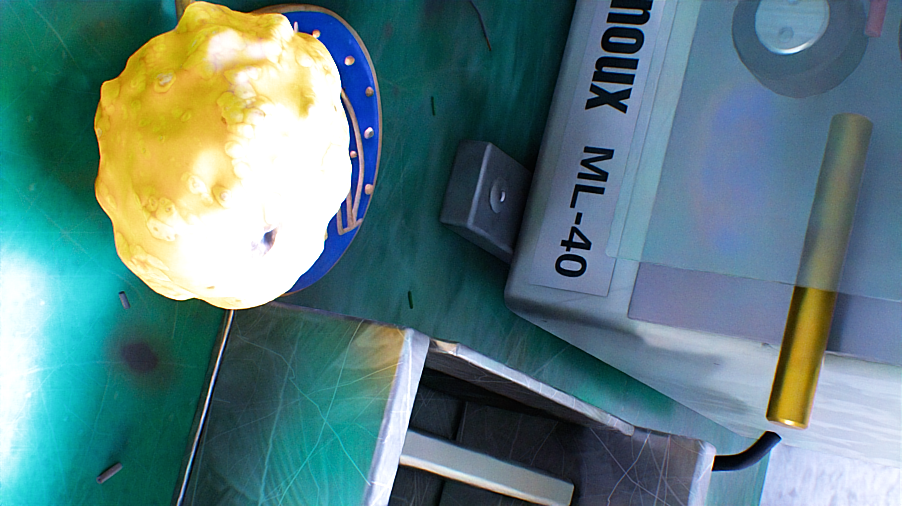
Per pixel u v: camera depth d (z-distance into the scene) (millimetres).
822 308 485
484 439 566
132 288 427
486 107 569
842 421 623
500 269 593
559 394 490
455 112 552
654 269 536
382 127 516
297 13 459
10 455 397
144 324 432
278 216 372
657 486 533
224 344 456
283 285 394
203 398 454
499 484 509
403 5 516
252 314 454
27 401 400
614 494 539
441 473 502
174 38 386
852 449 708
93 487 424
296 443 436
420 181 539
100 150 382
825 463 892
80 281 410
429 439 480
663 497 531
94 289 415
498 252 575
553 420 556
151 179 367
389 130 519
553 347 638
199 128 365
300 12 461
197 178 364
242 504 439
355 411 430
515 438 561
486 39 562
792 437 722
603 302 544
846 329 501
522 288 560
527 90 592
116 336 424
